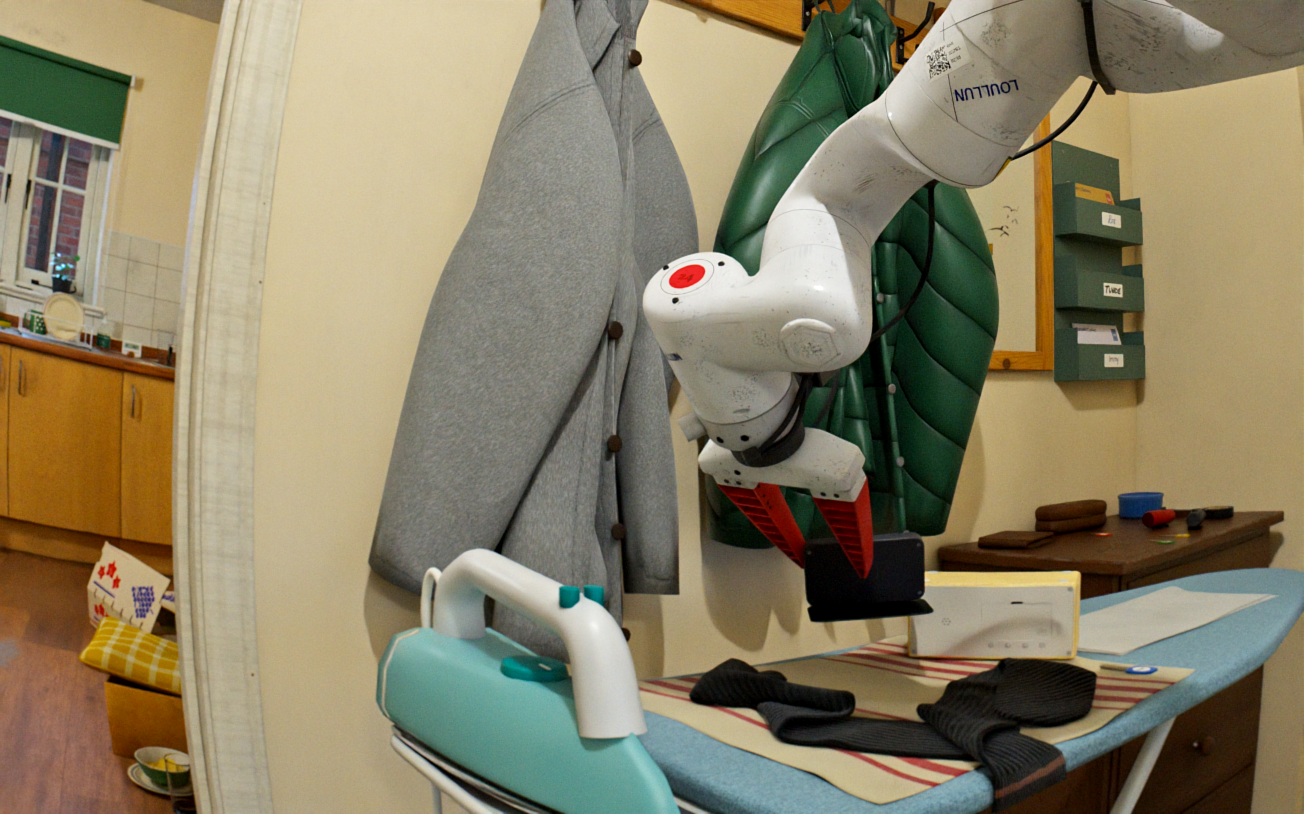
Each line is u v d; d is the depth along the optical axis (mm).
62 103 3784
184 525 841
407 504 925
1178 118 2238
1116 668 763
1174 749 1366
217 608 800
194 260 944
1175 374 2062
